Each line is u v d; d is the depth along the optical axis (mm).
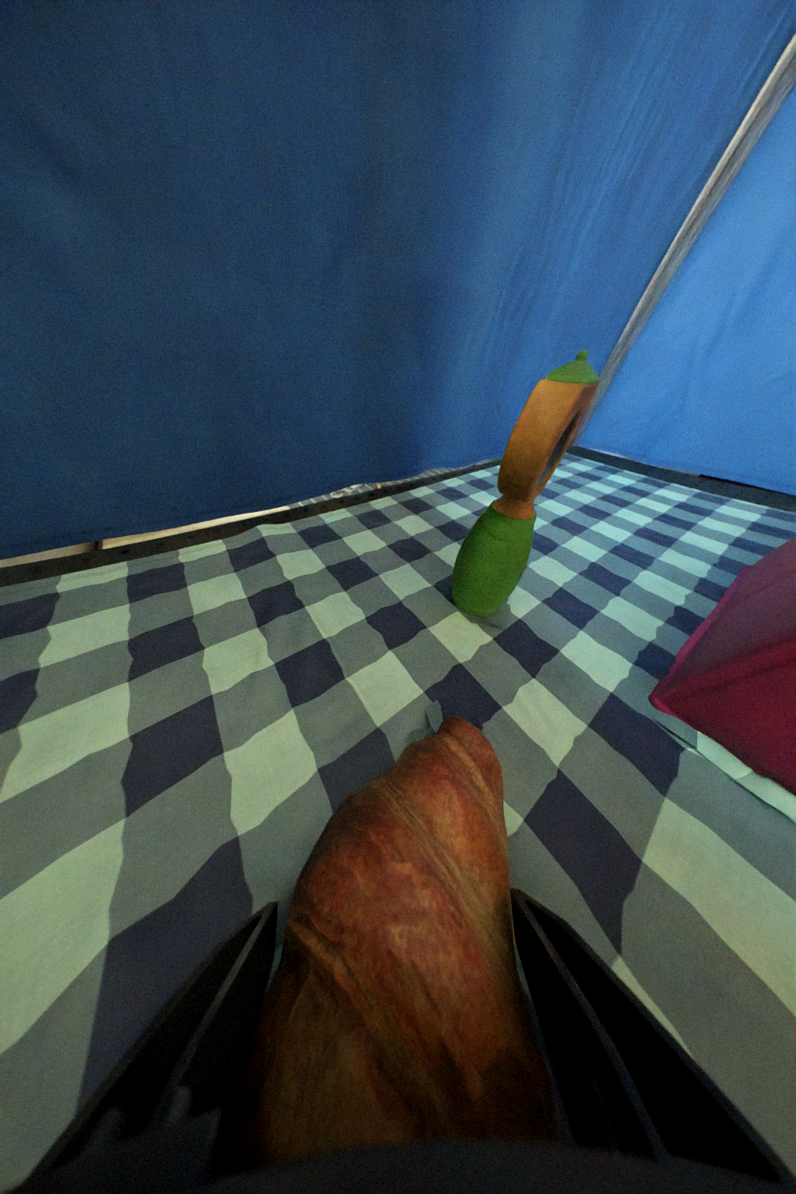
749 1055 102
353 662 184
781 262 440
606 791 143
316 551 273
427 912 78
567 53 267
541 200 312
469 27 226
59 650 178
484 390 415
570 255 383
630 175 369
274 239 216
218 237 200
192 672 171
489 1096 67
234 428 262
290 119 199
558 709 172
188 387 231
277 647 189
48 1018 97
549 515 374
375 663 185
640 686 188
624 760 154
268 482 308
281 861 116
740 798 147
